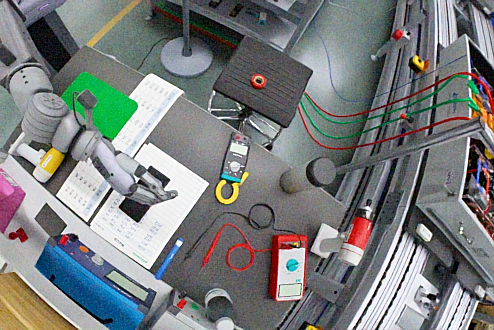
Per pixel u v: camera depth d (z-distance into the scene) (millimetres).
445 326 562
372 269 639
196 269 596
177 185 628
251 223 604
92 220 617
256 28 1269
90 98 280
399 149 626
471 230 463
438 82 670
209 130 663
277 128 1456
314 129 1458
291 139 1444
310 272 592
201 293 584
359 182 1100
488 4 874
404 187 695
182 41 1531
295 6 1319
